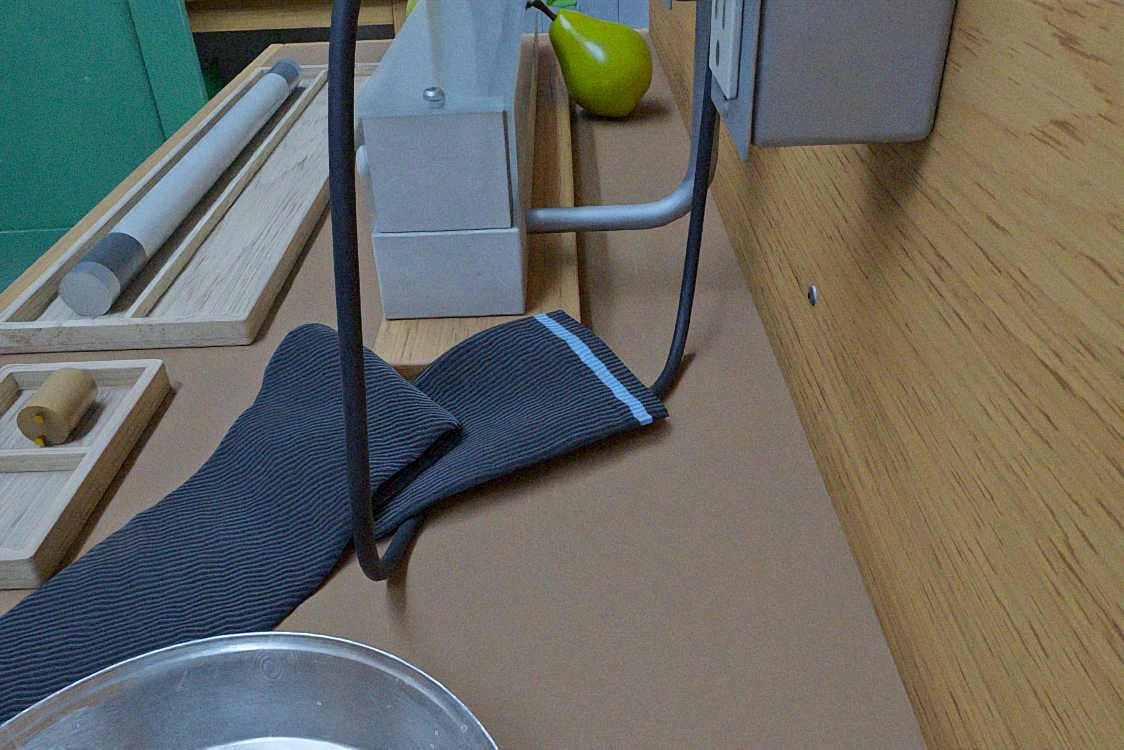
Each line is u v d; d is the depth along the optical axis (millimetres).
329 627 302
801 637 291
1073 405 173
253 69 930
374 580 297
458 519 345
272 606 306
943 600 239
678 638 293
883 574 286
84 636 299
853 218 303
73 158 2225
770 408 397
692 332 454
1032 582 192
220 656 245
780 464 364
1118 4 155
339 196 227
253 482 357
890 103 228
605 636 295
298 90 842
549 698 275
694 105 443
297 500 343
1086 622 172
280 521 340
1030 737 195
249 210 601
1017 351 194
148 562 327
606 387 388
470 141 392
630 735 264
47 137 2195
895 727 262
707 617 300
